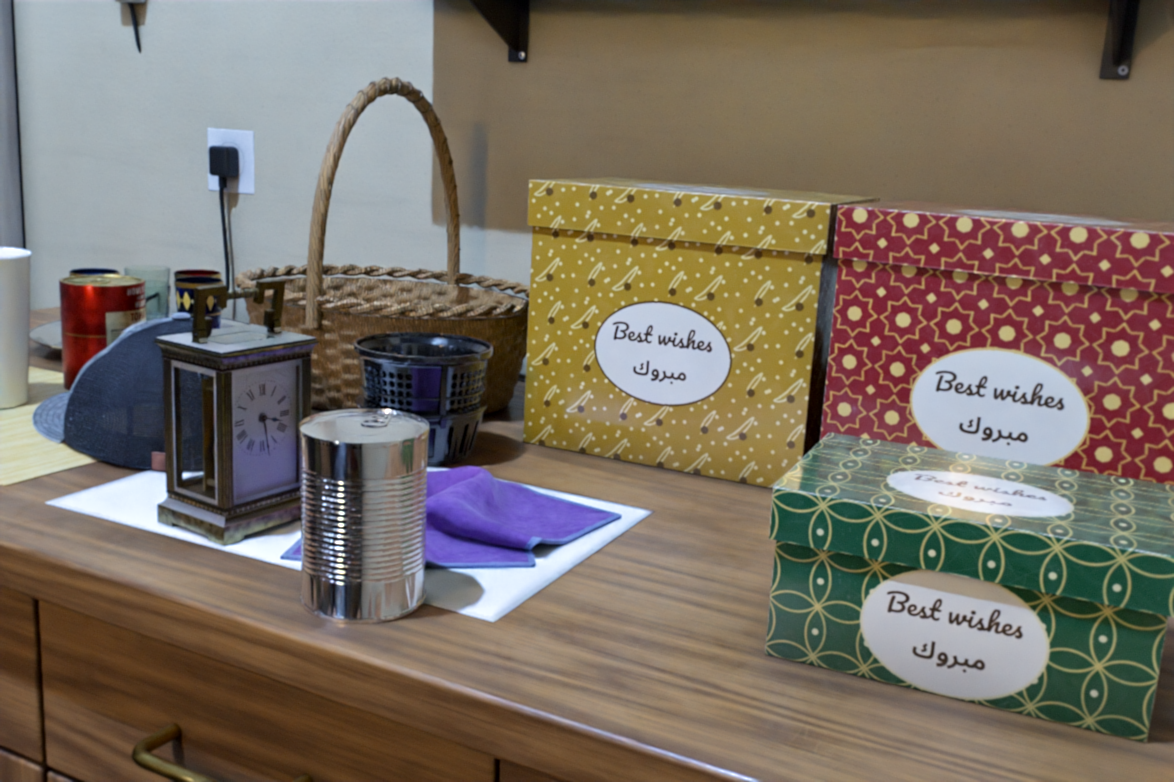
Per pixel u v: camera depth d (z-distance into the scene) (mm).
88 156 1669
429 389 964
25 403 1121
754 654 668
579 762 581
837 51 1147
